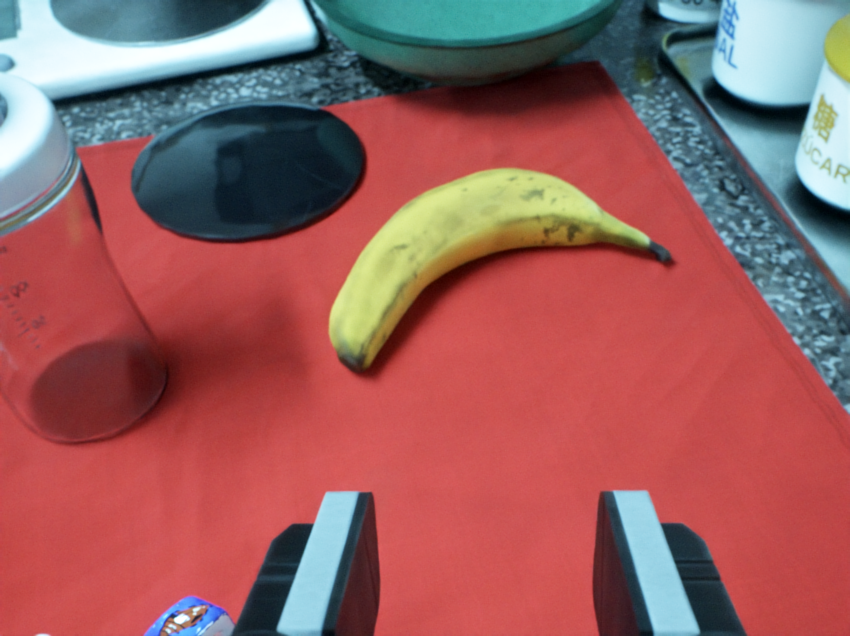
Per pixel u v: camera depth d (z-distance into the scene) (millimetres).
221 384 353
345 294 345
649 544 109
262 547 306
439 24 501
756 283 374
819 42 401
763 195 393
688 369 346
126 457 333
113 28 487
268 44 483
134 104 479
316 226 409
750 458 319
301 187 416
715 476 315
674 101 457
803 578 289
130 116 472
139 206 417
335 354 360
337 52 501
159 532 312
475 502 313
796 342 353
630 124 445
